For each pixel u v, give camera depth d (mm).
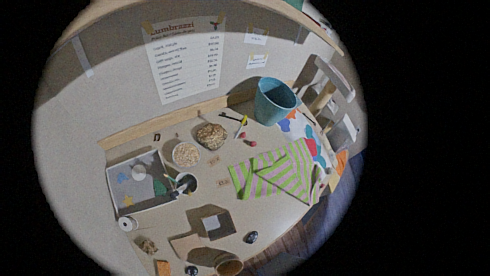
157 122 486
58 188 127
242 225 343
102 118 354
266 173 422
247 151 487
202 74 402
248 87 559
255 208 373
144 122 462
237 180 429
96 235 166
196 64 360
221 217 360
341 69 535
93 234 158
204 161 466
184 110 497
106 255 139
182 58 324
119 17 152
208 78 427
